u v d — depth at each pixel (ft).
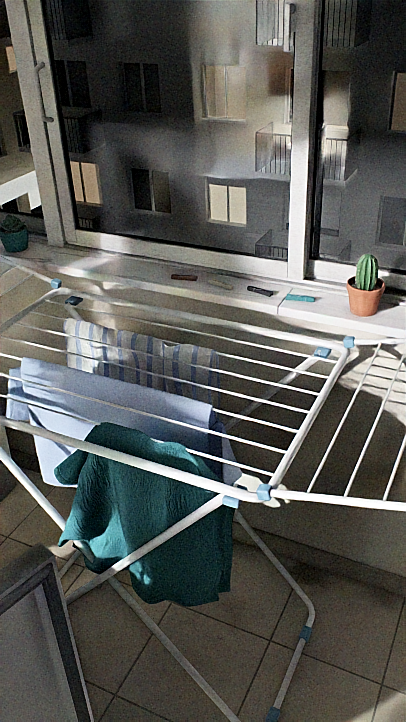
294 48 4.679
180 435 4.565
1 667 3.834
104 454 4.050
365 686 5.896
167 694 5.896
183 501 4.348
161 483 4.267
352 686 5.900
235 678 6.002
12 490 8.194
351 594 6.731
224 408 6.484
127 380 5.561
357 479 6.198
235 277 5.808
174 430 4.568
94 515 4.713
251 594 6.770
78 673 4.327
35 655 4.038
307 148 4.979
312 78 4.723
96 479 4.461
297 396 6.009
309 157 5.043
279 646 6.260
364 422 5.828
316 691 5.872
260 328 5.266
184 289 5.647
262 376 6.069
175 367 5.208
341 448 6.092
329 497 3.441
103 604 6.725
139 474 4.295
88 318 6.676
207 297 5.578
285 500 6.764
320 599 6.692
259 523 7.120
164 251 6.049
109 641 6.365
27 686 4.082
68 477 4.480
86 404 4.851
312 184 5.261
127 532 4.582
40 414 5.141
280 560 7.128
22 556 3.768
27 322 7.113
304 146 4.982
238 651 6.230
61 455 5.312
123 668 6.122
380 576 6.678
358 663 6.085
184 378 5.279
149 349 5.267
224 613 6.589
